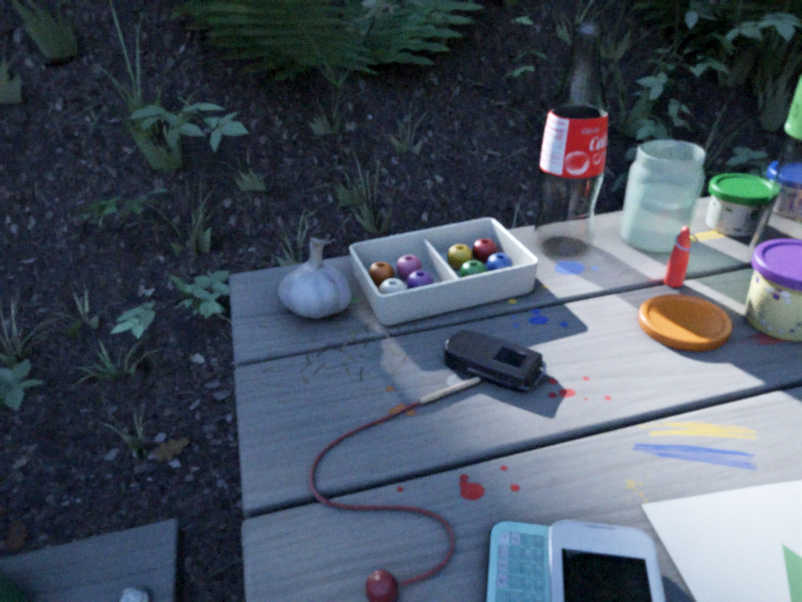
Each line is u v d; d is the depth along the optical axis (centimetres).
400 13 185.3
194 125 163.2
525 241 64.9
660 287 56.6
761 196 60.9
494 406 44.4
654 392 45.0
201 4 159.5
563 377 46.8
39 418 149.8
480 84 196.9
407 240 60.2
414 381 47.1
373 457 40.9
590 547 32.9
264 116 182.7
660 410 43.6
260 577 34.0
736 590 32.0
